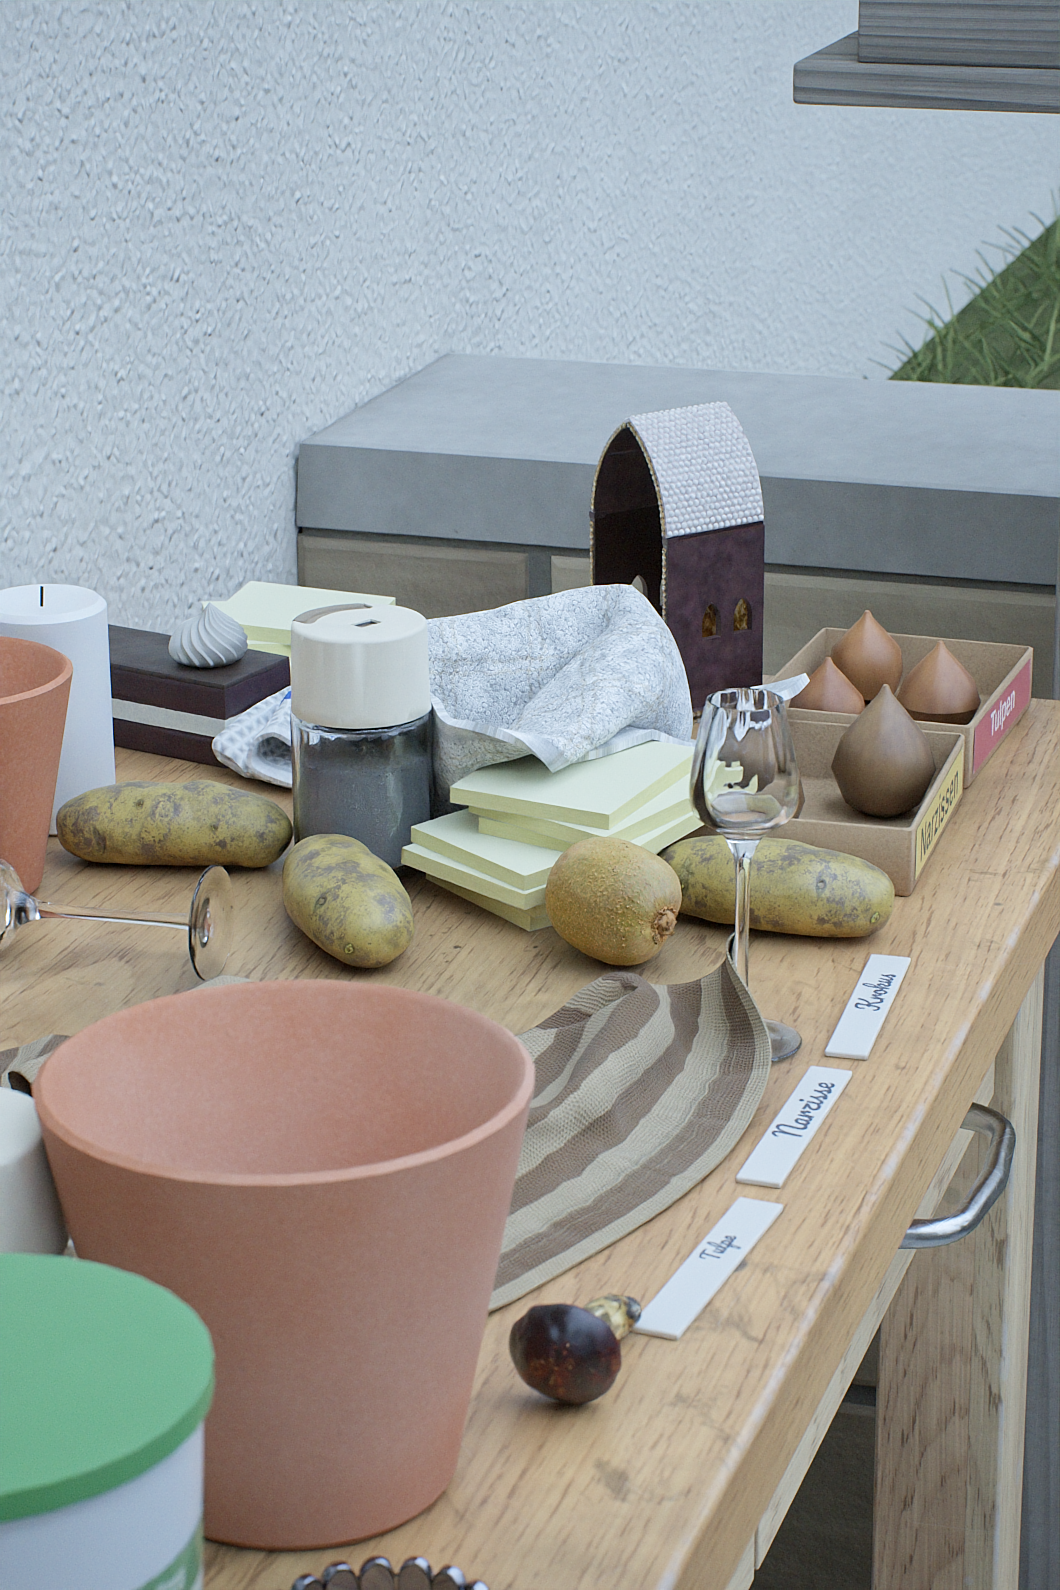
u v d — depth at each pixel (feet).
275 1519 3.213
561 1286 3.733
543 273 8.018
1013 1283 5.679
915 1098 4.182
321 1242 3.059
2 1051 4.236
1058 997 6.043
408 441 6.637
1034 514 6.250
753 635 5.568
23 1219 3.218
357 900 4.542
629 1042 4.106
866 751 5.021
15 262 5.478
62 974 4.572
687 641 5.497
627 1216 3.873
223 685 5.303
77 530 5.786
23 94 5.450
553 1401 3.499
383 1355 3.147
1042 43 5.361
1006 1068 5.523
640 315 8.799
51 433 5.658
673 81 8.879
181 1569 2.627
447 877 4.759
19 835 4.751
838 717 5.263
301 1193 3.029
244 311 6.370
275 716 5.278
